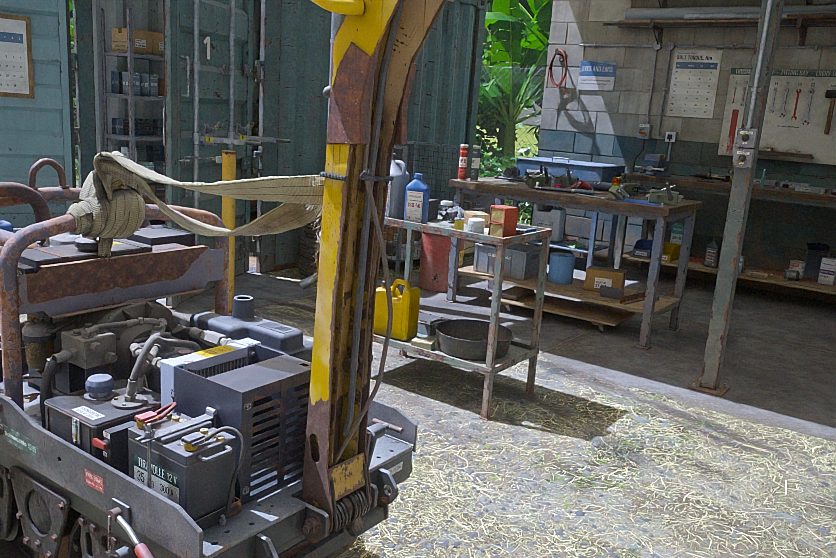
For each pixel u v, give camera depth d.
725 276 3.853
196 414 1.748
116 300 2.078
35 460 1.828
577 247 6.912
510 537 2.486
